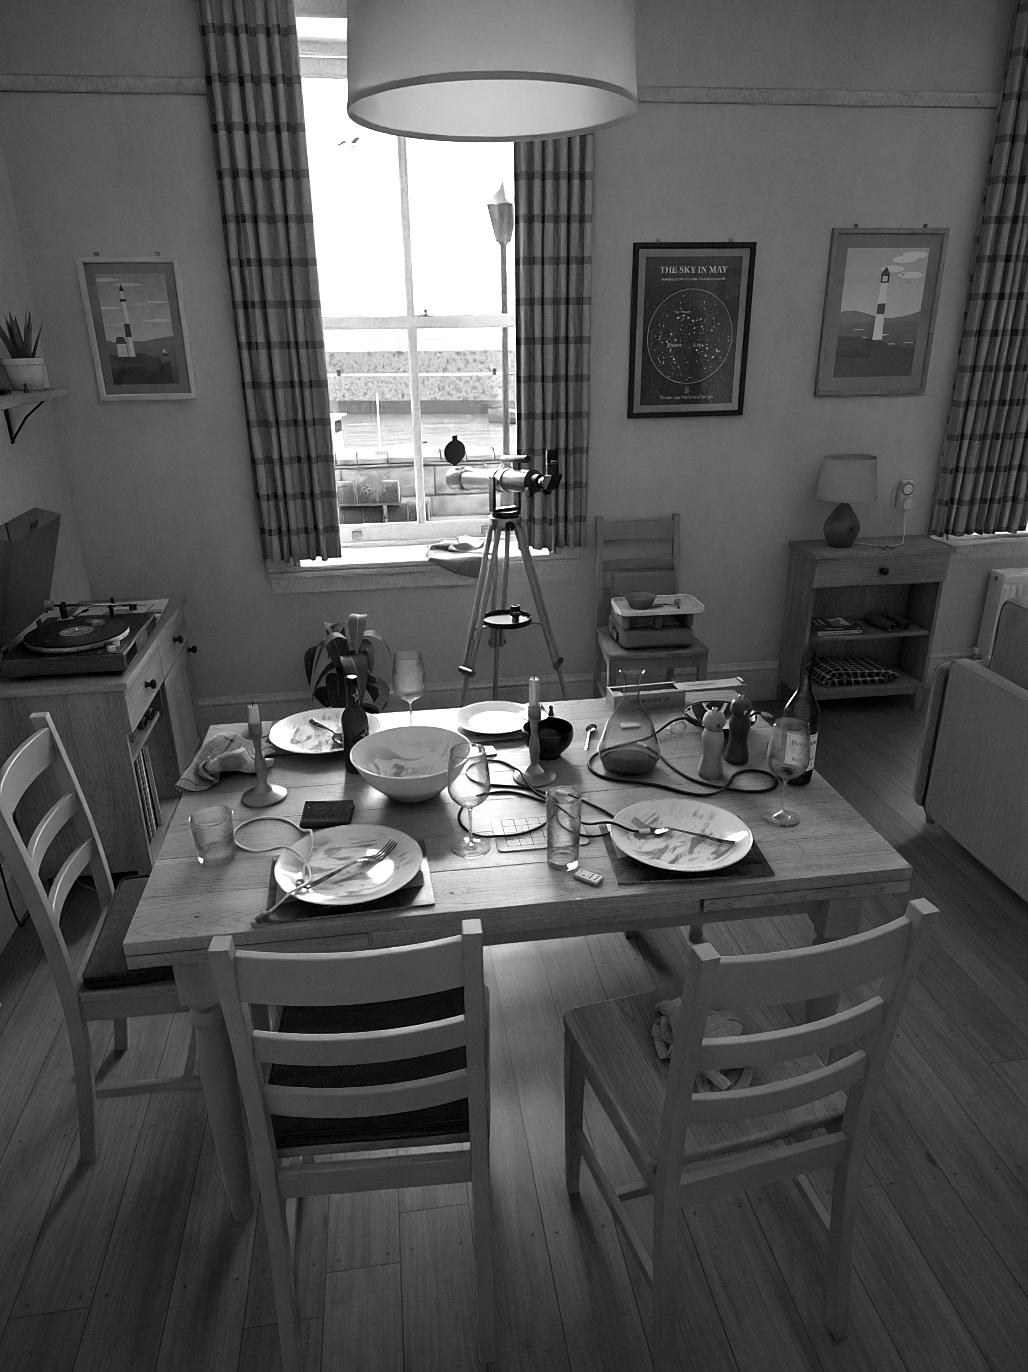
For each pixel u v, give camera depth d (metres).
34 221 3.240
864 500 3.791
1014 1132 2.033
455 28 1.274
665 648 3.715
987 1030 2.326
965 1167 1.951
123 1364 1.603
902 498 4.058
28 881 1.718
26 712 2.661
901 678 4.246
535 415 3.593
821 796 1.921
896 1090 2.149
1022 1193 1.891
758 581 4.163
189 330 3.442
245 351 3.357
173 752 3.260
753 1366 1.585
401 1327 1.655
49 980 2.557
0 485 2.937
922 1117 2.075
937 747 3.099
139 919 1.552
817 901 1.766
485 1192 1.496
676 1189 1.412
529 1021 2.379
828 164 3.540
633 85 1.427
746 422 3.878
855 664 4.240
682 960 2.599
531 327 3.510
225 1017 1.272
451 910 1.563
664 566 3.976
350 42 1.401
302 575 3.822
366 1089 1.373
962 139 3.575
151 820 3.056
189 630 3.875
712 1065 1.300
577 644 4.153
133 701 2.767
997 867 2.823
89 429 3.522
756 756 2.102
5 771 1.760
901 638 4.334
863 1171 1.946
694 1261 1.764
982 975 2.522
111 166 3.211
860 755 3.810
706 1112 1.355
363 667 3.578
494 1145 2.021
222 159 3.121
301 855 1.684
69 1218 1.868
